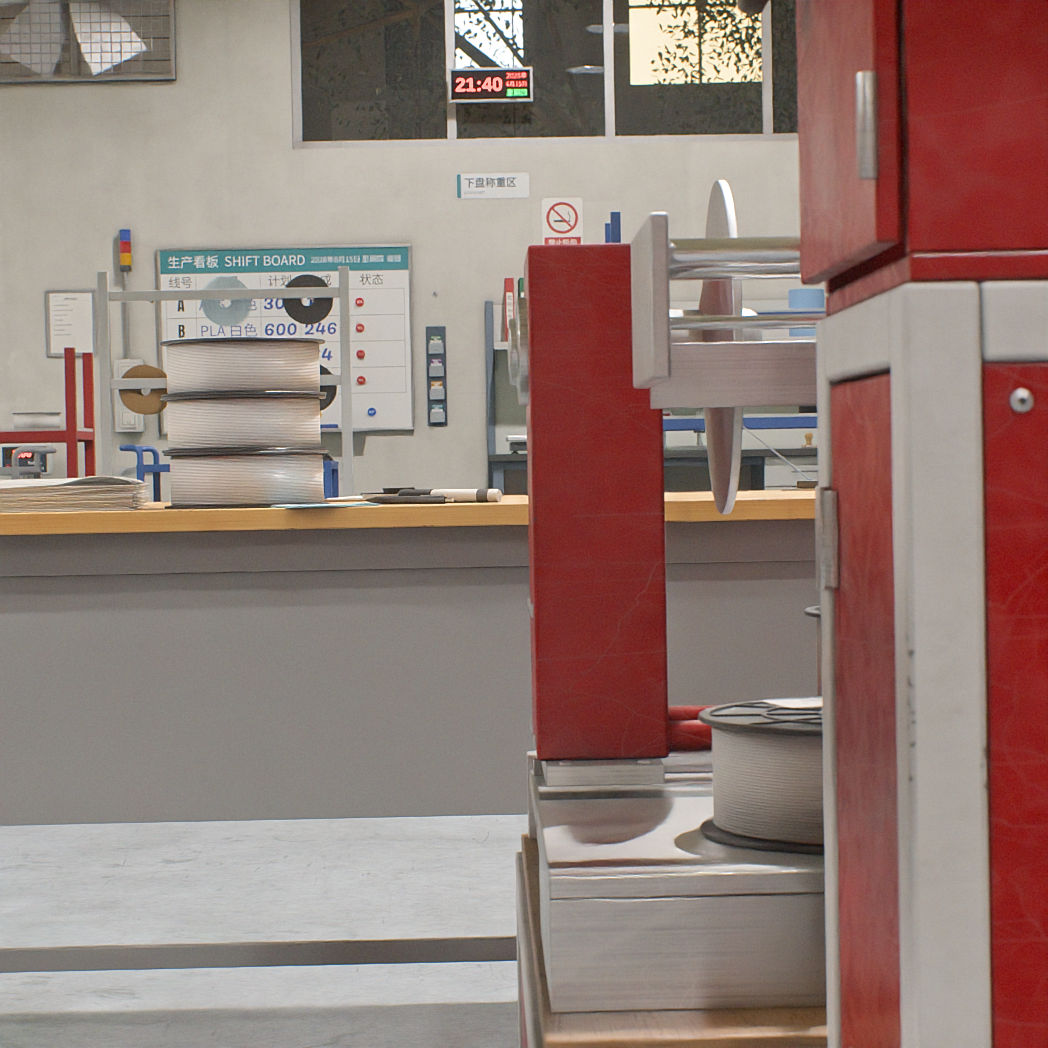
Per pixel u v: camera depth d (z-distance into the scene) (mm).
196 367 2983
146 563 2970
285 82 12634
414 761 2989
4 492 2968
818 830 1349
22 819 2982
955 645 953
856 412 1082
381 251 12643
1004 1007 958
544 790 1605
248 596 2981
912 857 955
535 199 12671
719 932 1290
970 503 951
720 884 1290
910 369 950
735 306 1574
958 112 953
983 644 954
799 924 1291
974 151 953
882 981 1041
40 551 2967
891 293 974
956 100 953
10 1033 3591
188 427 2993
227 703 2983
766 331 12685
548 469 1613
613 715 1618
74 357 10067
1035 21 953
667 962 1290
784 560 2984
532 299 1611
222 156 12637
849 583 1113
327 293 10076
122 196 12632
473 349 12683
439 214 12664
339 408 12658
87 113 12619
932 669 953
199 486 2983
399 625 2985
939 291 949
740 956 1291
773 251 1330
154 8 12812
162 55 12818
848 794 1129
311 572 2982
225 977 3959
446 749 2989
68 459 10067
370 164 12652
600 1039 1231
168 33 12816
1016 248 955
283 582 2981
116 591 2978
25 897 4744
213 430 2976
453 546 2976
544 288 1610
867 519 1057
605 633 1616
